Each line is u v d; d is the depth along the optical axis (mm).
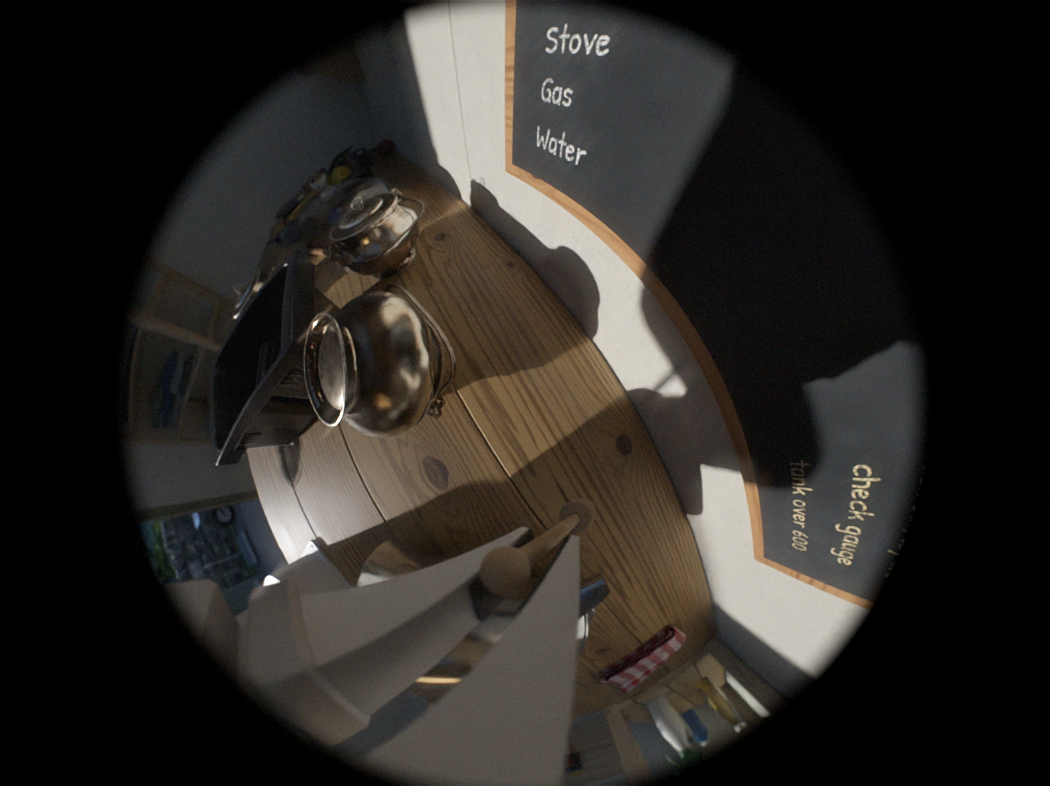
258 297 86
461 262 206
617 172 56
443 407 180
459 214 223
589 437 183
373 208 116
